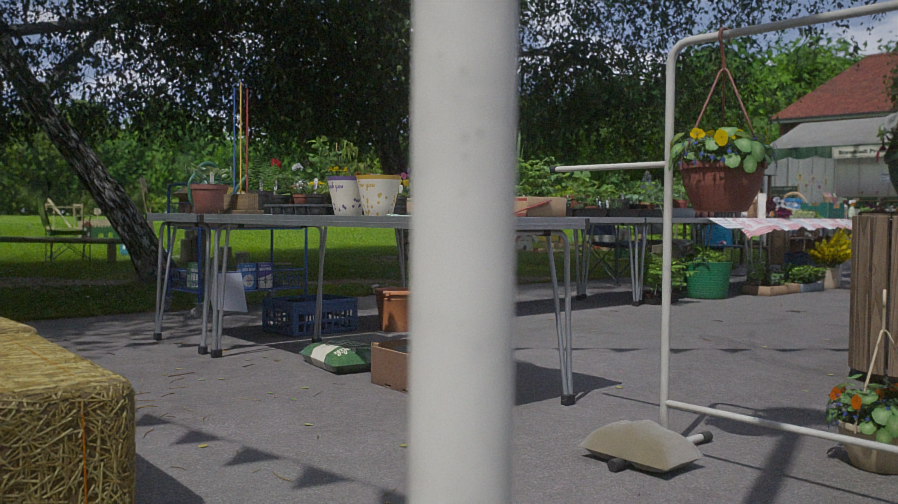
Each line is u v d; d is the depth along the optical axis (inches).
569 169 105.16
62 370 72.97
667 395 95.01
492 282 22.95
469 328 22.76
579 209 233.00
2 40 288.87
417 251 23.43
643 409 118.58
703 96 343.78
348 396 125.22
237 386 131.68
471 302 22.74
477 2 22.47
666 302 94.56
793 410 118.84
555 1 318.01
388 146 468.77
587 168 102.95
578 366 151.98
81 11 319.35
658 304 259.48
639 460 88.37
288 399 122.82
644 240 258.72
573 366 151.94
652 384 136.31
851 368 152.56
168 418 110.84
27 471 65.39
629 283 341.32
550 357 161.35
